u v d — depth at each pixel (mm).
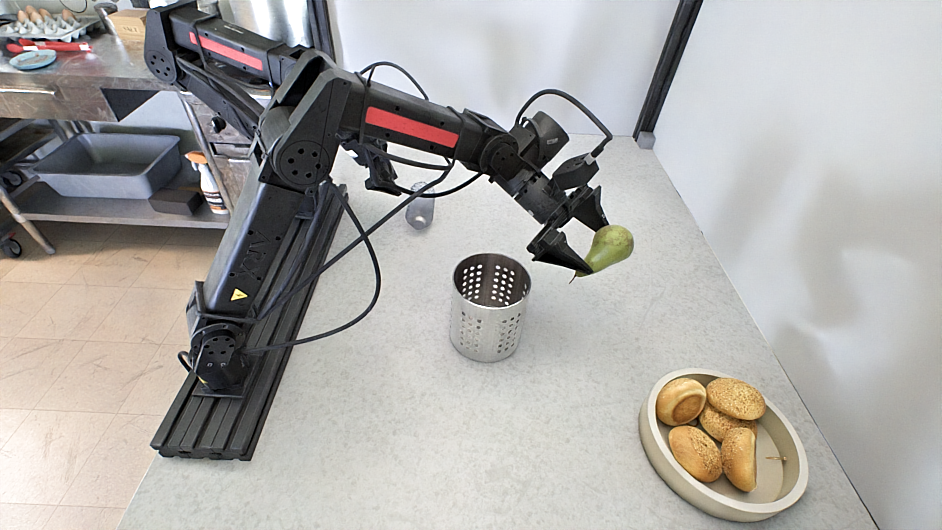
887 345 535
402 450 585
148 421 1507
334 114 401
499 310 593
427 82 1186
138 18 1623
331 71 390
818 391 633
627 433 613
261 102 1360
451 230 930
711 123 939
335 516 524
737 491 549
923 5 512
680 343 732
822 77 652
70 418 1505
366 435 598
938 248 484
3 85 1462
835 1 636
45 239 2039
